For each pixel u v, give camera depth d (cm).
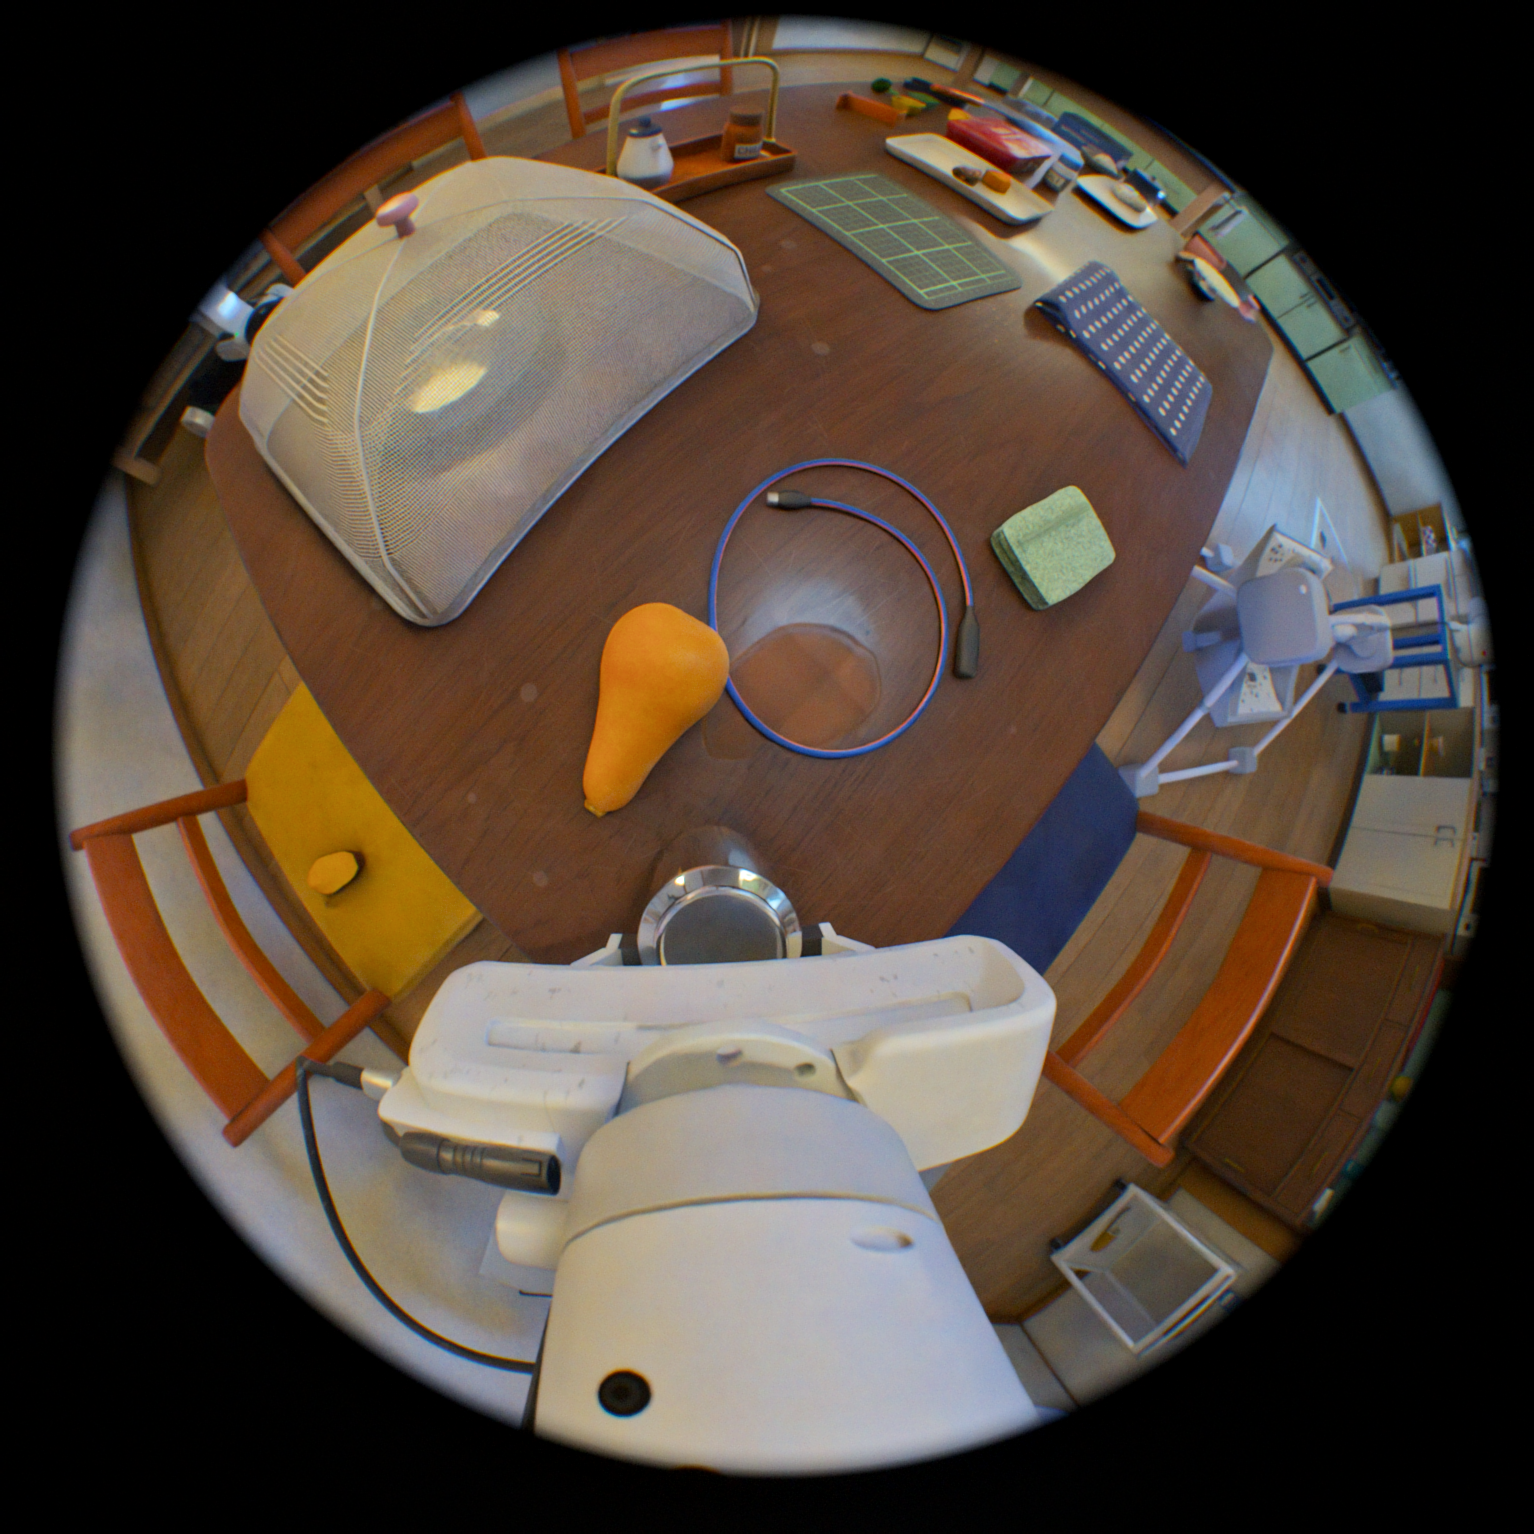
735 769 32.3
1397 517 172.9
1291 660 63.6
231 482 25.1
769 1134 7.3
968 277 35.0
